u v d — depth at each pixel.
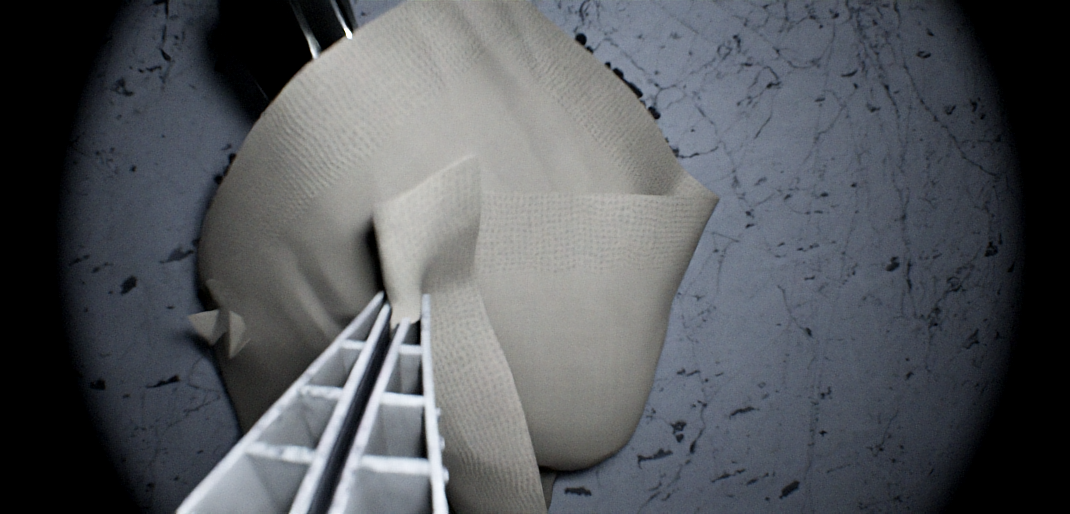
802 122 0.196
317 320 0.126
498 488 0.125
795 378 0.202
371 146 0.107
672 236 0.135
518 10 0.134
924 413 0.208
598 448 0.140
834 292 0.201
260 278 0.124
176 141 0.181
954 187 0.202
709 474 0.202
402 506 0.069
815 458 0.205
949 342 0.207
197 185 0.182
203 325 0.132
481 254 0.122
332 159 0.106
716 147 0.194
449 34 0.118
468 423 0.121
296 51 0.095
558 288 0.128
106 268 0.181
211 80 0.180
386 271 0.088
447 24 0.118
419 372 0.089
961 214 0.203
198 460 0.188
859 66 0.196
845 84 0.196
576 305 0.130
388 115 0.107
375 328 0.090
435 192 0.087
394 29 0.107
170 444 0.187
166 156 0.181
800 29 0.194
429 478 0.064
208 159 0.182
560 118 0.131
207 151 0.182
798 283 0.200
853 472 0.207
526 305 0.127
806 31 0.194
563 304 0.129
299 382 0.074
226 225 0.122
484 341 0.122
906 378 0.206
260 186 0.112
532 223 0.125
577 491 0.199
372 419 0.070
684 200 0.134
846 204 0.199
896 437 0.207
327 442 0.064
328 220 0.112
